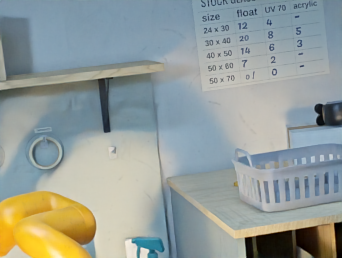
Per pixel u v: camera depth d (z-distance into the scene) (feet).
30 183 8.545
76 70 8.178
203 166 8.973
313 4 9.029
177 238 8.857
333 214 6.753
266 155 7.658
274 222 6.693
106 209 8.741
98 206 8.719
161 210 8.867
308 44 9.067
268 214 6.957
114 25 8.608
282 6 8.959
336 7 9.093
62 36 8.510
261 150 9.091
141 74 8.663
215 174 8.787
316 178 7.801
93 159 8.654
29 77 7.853
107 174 8.703
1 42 7.717
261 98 9.027
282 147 9.138
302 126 8.510
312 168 7.014
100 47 8.603
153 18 8.685
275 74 9.025
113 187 8.731
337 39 9.136
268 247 8.598
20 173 8.512
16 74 8.455
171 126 8.851
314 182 7.794
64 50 8.529
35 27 8.443
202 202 7.609
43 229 5.466
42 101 8.480
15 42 8.418
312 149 7.778
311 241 8.469
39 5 8.428
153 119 8.742
